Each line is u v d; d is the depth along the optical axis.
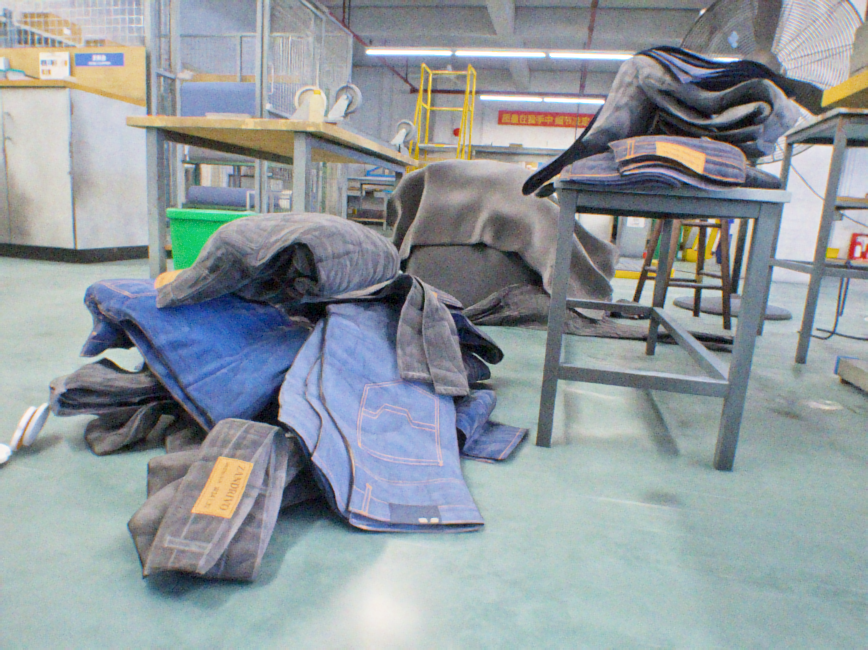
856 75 1.331
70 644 0.482
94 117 2.979
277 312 0.969
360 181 8.192
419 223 2.146
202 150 6.426
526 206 2.075
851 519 0.795
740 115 0.863
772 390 1.444
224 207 6.496
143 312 0.856
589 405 1.231
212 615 0.532
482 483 0.839
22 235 2.995
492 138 12.838
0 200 2.983
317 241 0.796
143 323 0.847
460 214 2.099
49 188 2.911
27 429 0.824
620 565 0.657
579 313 2.070
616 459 0.956
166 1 7.050
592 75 12.200
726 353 1.852
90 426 0.897
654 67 0.896
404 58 12.184
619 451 0.991
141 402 0.925
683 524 0.757
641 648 0.527
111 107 3.084
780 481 0.908
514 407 1.186
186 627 0.514
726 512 0.796
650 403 1.272
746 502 0.829
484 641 0.524
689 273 5.182
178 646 0.491
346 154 2.111
